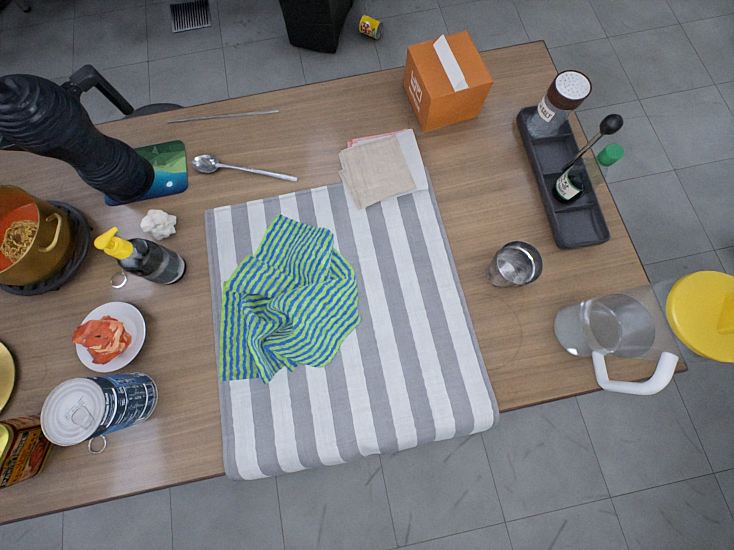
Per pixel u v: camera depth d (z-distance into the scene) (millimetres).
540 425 1216
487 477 1177
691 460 1177
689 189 1439
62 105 457
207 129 674
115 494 511
